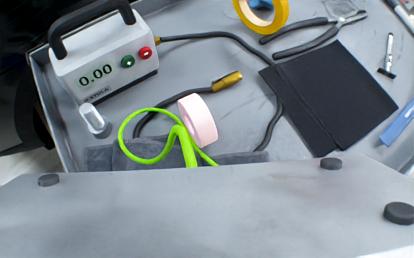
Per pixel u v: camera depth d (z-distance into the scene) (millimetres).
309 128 382
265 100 408
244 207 51
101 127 367
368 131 374
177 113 400
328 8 509
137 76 414
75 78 344
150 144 357
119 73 386
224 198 55
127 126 392
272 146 374
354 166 67
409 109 391
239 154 350
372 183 55
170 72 435
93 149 371
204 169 74
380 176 58
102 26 365
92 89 379
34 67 408
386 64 430
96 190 62
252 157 353
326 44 461
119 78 394
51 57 346
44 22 604
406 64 442
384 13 508
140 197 58
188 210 51
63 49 330
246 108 402
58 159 1282
